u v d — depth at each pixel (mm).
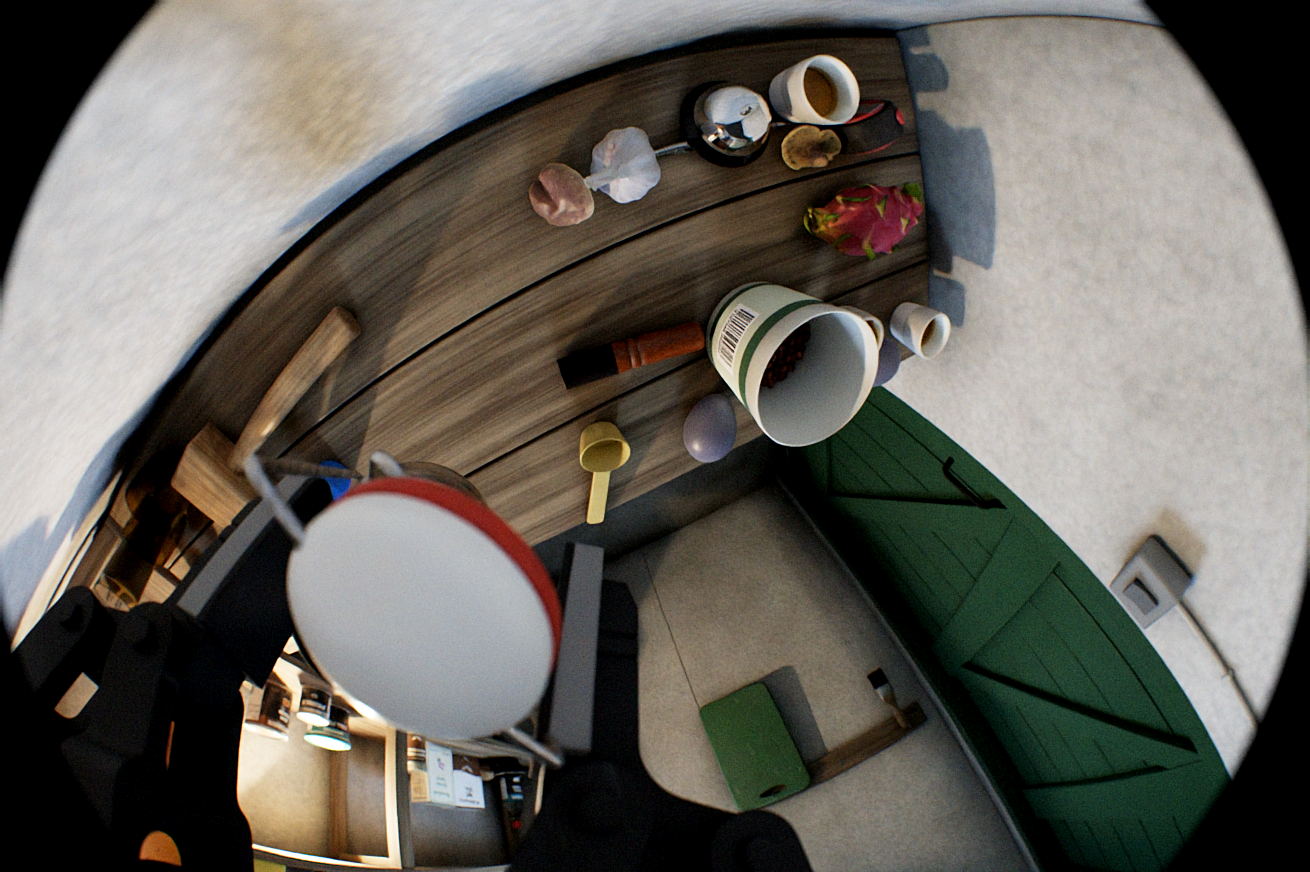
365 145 156
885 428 884
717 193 320
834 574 1431
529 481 451
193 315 162
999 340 376
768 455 1758
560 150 265
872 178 338
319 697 571
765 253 368
